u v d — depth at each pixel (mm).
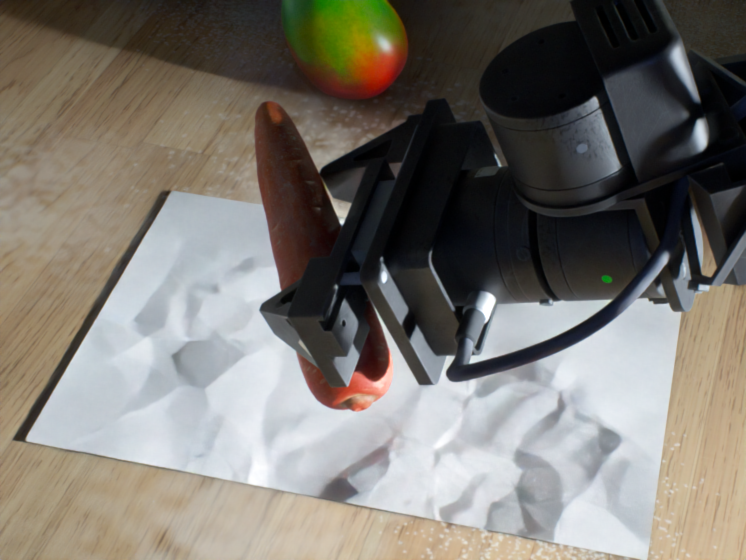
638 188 570
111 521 698
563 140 553
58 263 842
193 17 1050
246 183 901
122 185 898
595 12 567
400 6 1065
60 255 847
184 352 785
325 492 712
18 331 798
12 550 684
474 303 621
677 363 785
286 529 696
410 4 1068
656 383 772
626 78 539
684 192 590
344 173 701
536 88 561
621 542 691
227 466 724
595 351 790
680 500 712
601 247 591
